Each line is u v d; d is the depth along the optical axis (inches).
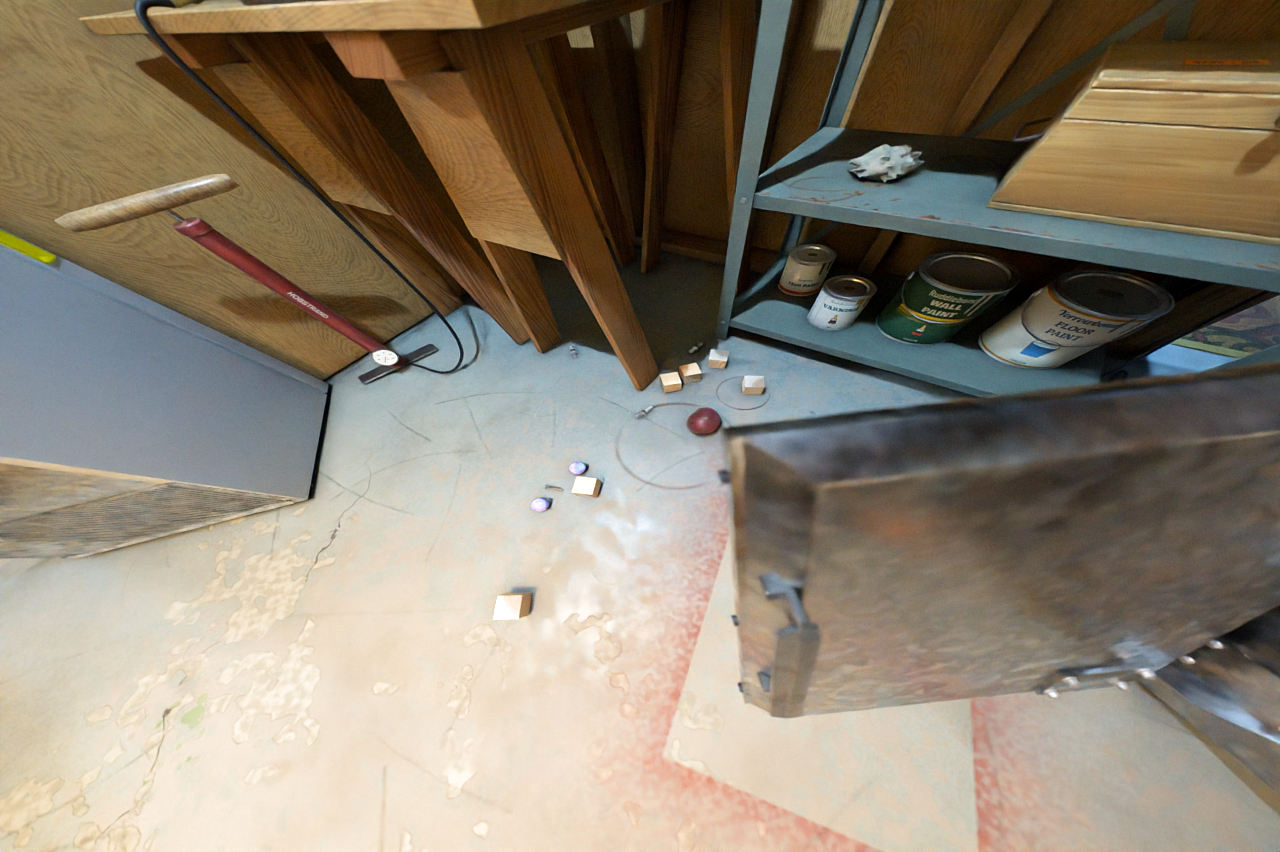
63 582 29.40
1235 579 11.03
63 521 23.99
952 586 10.16
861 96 29.75
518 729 21.68
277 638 25.68
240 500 28.03
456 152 17.34
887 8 25.10
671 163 42.88
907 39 25.90
